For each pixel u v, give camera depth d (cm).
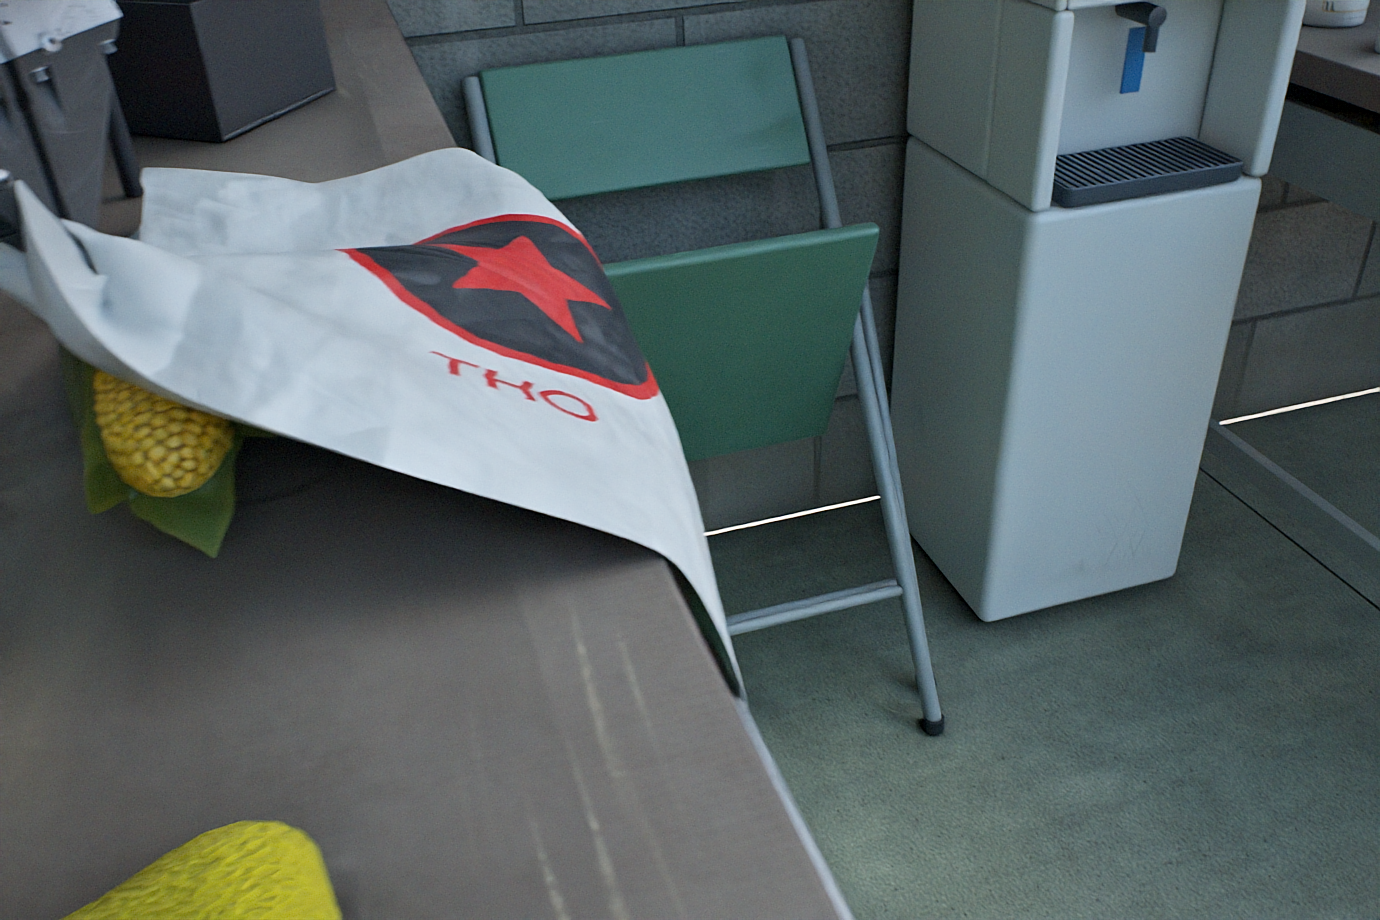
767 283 138.9
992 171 143.9
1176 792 145.2
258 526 41.2
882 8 158.0
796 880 28.2
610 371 52.4
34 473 44.7
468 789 30.9
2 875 29.2
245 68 78.4
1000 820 142.6
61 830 30.3
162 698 34.2
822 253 137.6
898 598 178.0
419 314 47.5
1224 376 210.5
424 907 27.9
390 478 43.5
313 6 83.6
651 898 27.9
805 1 154.5
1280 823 140.7
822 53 158.7
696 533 47.5
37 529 41.6
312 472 44.0
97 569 39.5
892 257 177.8
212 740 32.7
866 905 133.4
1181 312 151.6
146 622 37.1
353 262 48.8
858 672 165.0
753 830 29.4
